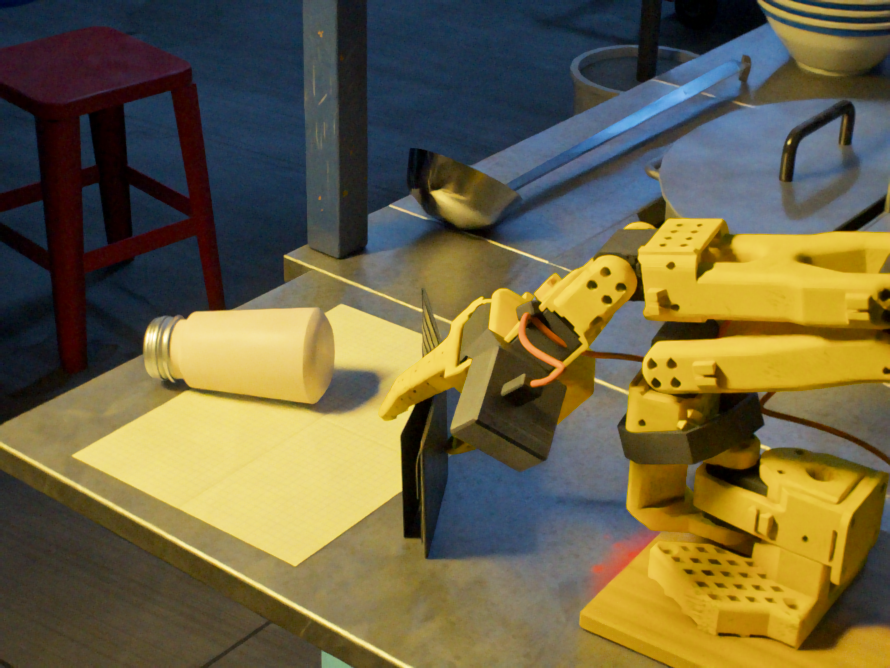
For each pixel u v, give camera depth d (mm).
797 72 1548
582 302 804
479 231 1239
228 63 4051
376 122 3737
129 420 1003
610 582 856
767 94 1497
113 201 3053
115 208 3061
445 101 3857
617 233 824
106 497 932
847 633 822
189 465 960
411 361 1068
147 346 1018
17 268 3084
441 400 910
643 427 825
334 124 1146
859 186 1201
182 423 999
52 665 2123
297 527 909
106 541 2355
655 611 835
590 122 1431
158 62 2737
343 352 1077
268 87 3915
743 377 782
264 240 3204
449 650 823
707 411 832
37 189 2940
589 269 801
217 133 3665
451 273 1179
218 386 1015
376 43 4196
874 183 1206
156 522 912
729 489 827
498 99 3874
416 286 1161
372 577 873
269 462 964
